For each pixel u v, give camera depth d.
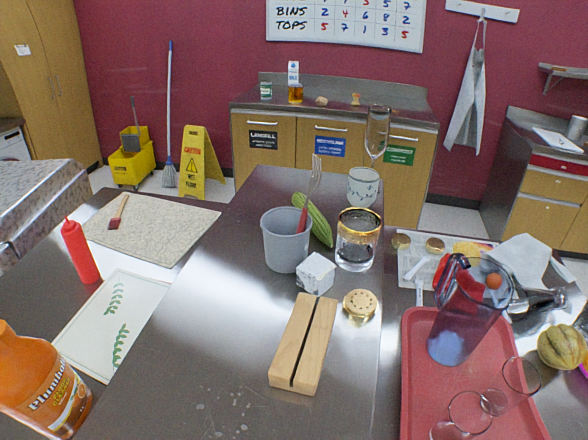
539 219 2.013
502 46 1.964
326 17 2.189
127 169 2.800
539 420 0.427
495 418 0.452
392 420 0.479
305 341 0.447
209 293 0.537
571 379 0.501
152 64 2.679
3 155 2.108
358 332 0.476
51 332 0.587
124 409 0.348
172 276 0.770
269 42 2.397
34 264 0.764
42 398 0.358
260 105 2.054
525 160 1.860
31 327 0.589
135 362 0.413
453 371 0.548
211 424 0.347
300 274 0.539
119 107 2.998
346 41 2.262
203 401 0.374
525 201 1.977
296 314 0.464
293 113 2.077
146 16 2.423
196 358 0.430
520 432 0.428
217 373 0.412
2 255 0.867
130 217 0.968
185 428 0.339
